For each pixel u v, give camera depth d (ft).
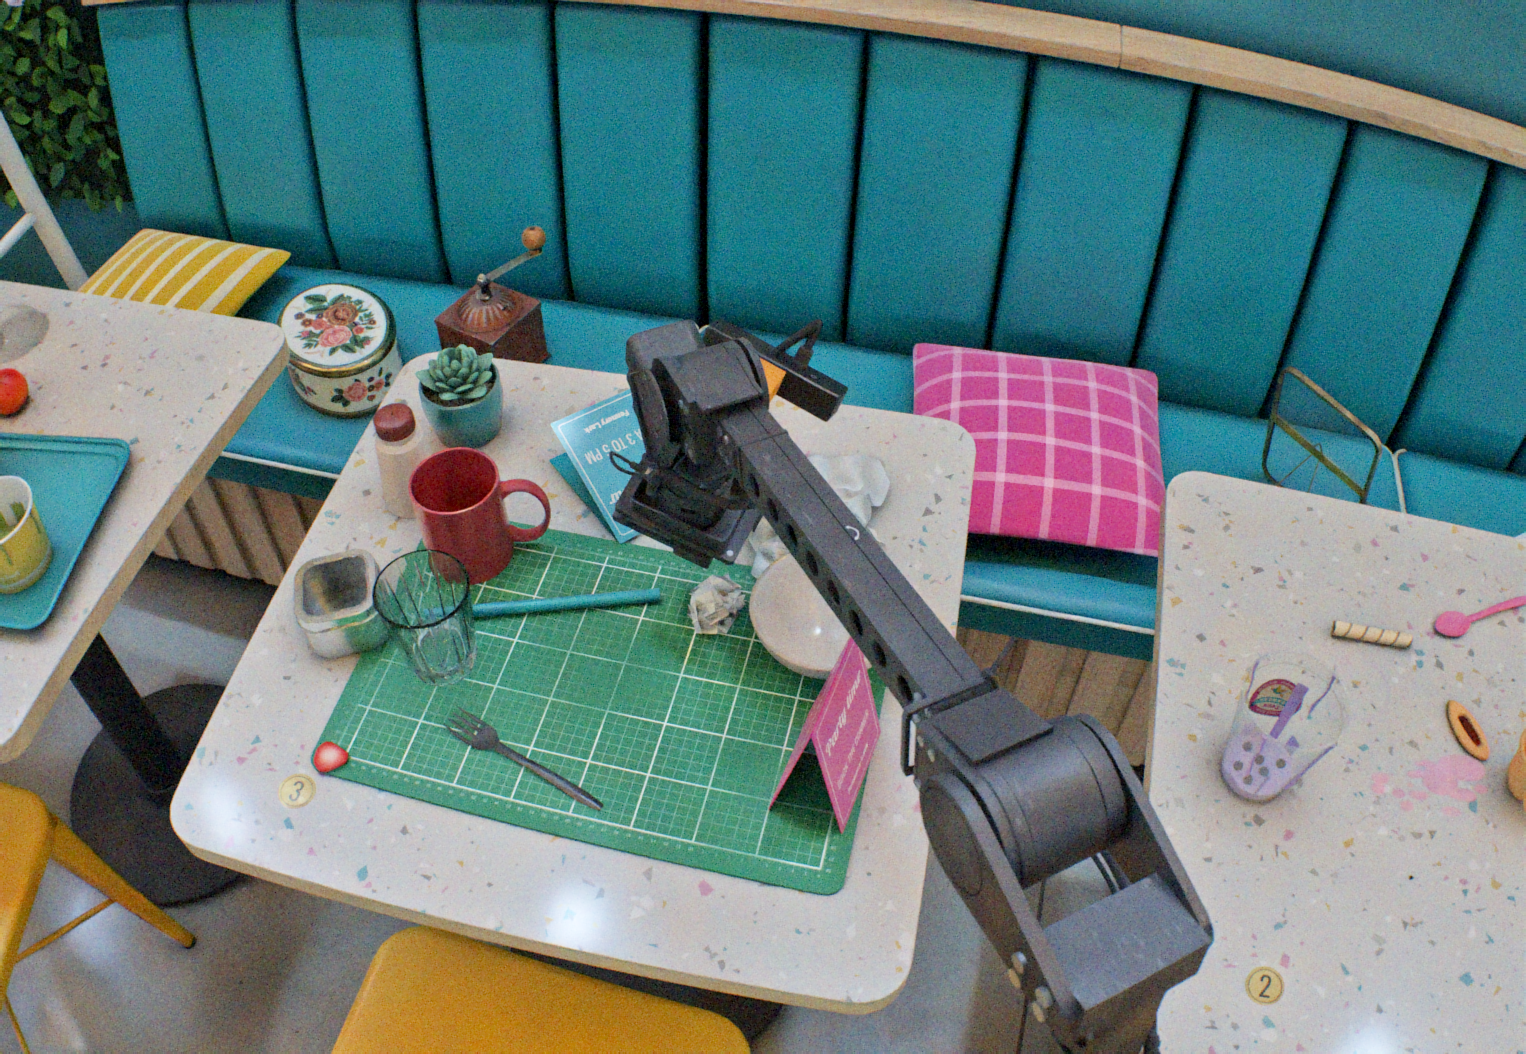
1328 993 2.683
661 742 3.202
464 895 2.893
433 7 5.110
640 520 3.170
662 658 3.387
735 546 3.167
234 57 5.477
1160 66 4.505
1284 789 3.099
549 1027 3.622
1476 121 4.374
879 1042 4.987
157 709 5.968
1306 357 5.245
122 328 4.411
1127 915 1.645
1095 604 4.793
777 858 2.975
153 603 6.551
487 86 5.328
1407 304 4.925
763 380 2.669
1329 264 4.924
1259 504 3.819
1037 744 1.746
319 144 5.730
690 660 3.383
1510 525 5.096
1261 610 3.522
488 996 3.683
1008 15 4.688
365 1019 3.586
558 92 5.299
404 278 6.233
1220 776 3.134
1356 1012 2.638
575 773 3.132
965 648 5.204
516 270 6.005
